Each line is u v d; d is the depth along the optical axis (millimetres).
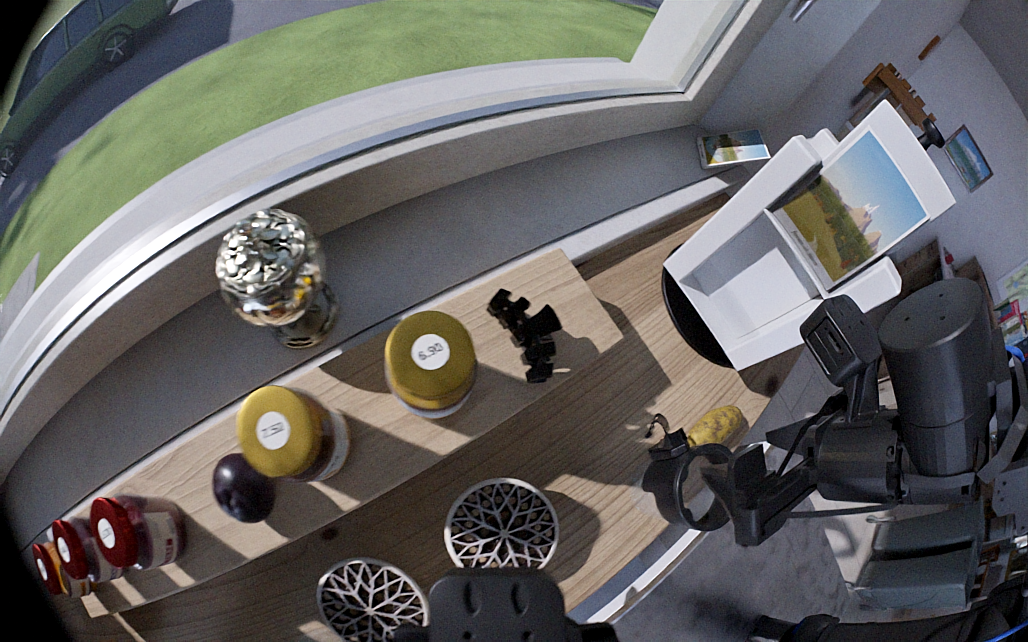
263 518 194
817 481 158
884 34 417
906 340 98
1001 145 1095
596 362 447
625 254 532
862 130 224
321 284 270
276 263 226
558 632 89
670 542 1099
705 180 649
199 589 181
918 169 189
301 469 176
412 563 293
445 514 326
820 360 165
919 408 91
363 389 292
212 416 264
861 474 129
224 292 213
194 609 162
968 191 1709
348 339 355
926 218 196
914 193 199
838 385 156
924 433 89
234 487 179
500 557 293
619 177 569
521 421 391
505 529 303
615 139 614
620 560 350
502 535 299
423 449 287
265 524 212
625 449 410
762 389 509
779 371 537
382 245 403
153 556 110
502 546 298
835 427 161
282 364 314
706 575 327
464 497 310
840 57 431
